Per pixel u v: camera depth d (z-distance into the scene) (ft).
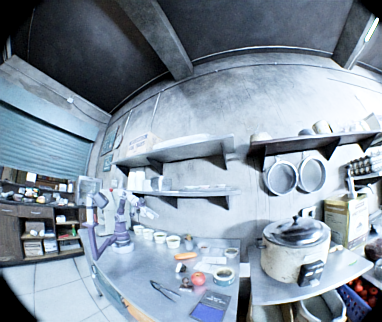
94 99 4.935
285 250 0.675
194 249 1.958
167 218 2.680
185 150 2.282
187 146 2.077
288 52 2.565
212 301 0.530
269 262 0.787
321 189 1.431
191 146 2.086
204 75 3.840
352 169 0.903
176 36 2.523
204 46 3.276
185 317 0.313
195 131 3.094
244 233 1.918
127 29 1.680
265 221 1.831
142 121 4.411
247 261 1.641
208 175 2.607
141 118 4.544
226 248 1.903
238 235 1.951
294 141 1.438
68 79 2.330
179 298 0.582
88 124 4.839
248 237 1.853
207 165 2.685
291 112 2.151
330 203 1.048
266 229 1.278
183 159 2.934
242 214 2.073
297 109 2.086
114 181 4.077
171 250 1.859
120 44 2.259
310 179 1.628
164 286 0.763
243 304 1.070
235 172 2.392
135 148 2.695
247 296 1.178
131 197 1.408
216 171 2.562
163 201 2.866
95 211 3.769
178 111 3.628
